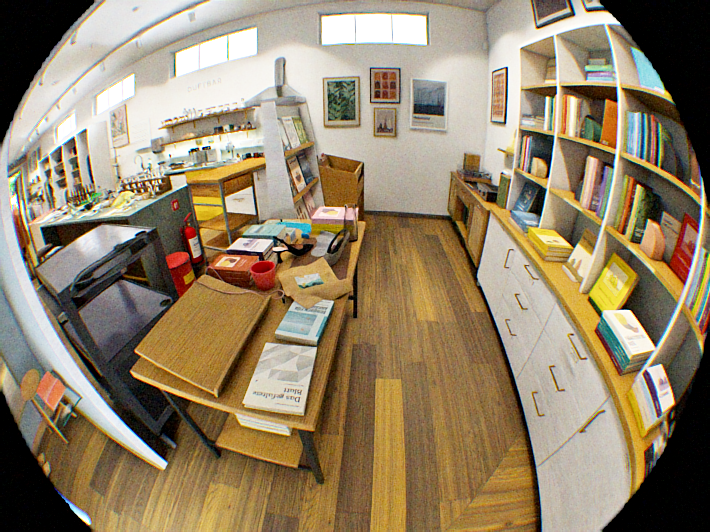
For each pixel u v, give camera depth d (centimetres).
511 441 116.9
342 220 159.7
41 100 172.4
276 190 185.6
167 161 385.0
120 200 202.6
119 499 71.7
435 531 81.1
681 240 45.4
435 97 312.2
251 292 107.1
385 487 105.1
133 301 122.4
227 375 74.9
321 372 80.2
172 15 193.0
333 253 140.5
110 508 62.2
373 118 342.4
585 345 83.3
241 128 370.5
